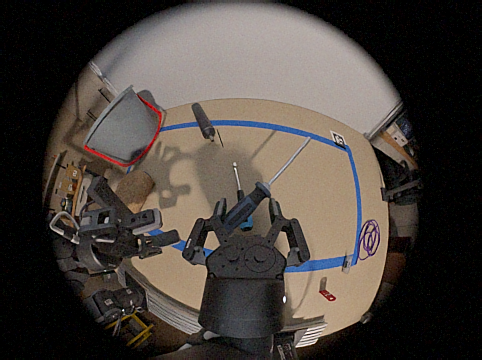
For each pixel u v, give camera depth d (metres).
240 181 0.271
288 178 0.258
